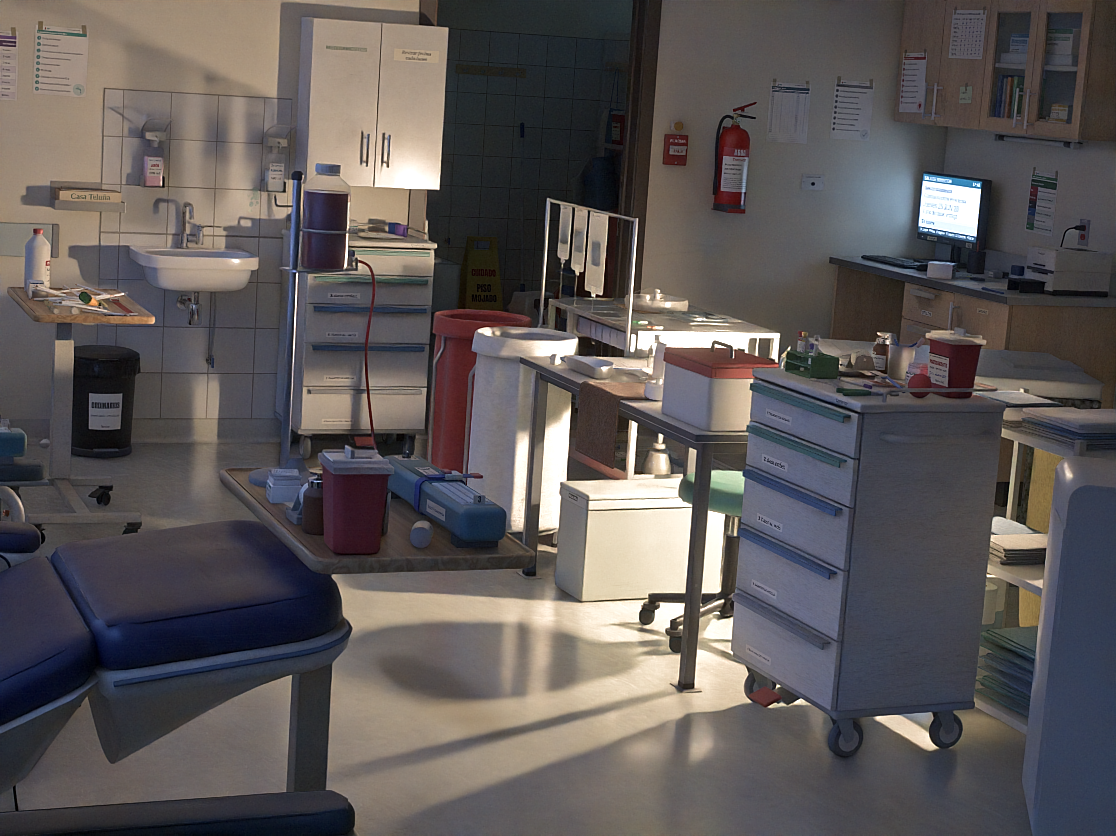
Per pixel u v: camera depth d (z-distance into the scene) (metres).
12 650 3.421
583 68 13.570
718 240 9.770
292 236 3.963
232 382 9.027
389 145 8.850
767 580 5.594
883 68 9.928
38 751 3.451
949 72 9.513
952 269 9.161
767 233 9.858
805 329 10.026
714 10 9.553
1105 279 8.811
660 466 7.358
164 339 8.884
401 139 8.910
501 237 13.569
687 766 5.236
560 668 6.009
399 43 8.831
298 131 8.904
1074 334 8.760
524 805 4.884
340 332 8.682
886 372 5.711
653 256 9.662
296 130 8.936
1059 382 6.942
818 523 5.348
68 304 6.938
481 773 5.083
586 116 13.636
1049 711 4.736
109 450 8.486
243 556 3.712
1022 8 8.974
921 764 5.374
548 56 13.465
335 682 5.733
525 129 13.497
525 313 11.512
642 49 9.458
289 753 4.247
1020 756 5.493
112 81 8.618
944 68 9.552
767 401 5.589
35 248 7.363
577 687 5.837
